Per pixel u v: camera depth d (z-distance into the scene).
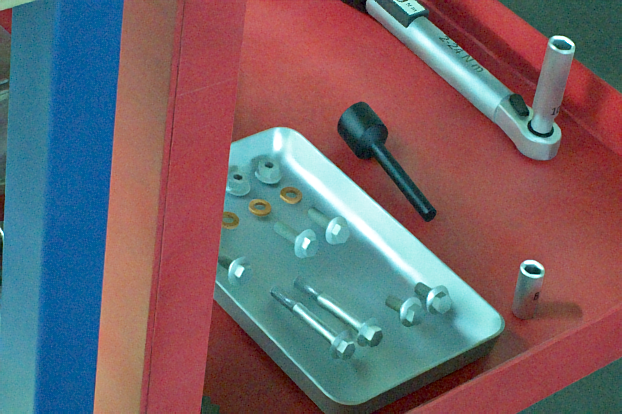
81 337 0.605
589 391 1.676
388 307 0.911
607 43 2.154
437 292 0.903
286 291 0.909
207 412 0.826
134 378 0.675
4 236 0.593
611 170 1.033
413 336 0.897
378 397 0.839
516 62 1.096
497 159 1.026
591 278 0.955
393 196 0.986
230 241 0.933
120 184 0.647
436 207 0.984
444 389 0.873
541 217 0.990
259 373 0.864
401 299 0.917
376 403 0.842
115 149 0.644
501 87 1.046
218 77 0.619
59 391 0.611
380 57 1.091
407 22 1.084
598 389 1.680
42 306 0.586
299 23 1.107
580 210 1.000
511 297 0.934
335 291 0.915
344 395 0.857
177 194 0.634
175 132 0.618
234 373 0.861
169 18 0.595
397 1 1.092
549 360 0.868
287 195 0.970
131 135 0.633
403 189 0.980
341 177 0.964
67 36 0.537
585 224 0.991
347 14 1.123
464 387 0.830
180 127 0.618
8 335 0.610
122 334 0.674
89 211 0.579
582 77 1.056
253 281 0.912
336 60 1.081
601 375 1.695
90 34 0.543
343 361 0.875
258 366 0.867
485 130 1.047
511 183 1.010
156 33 0.603
